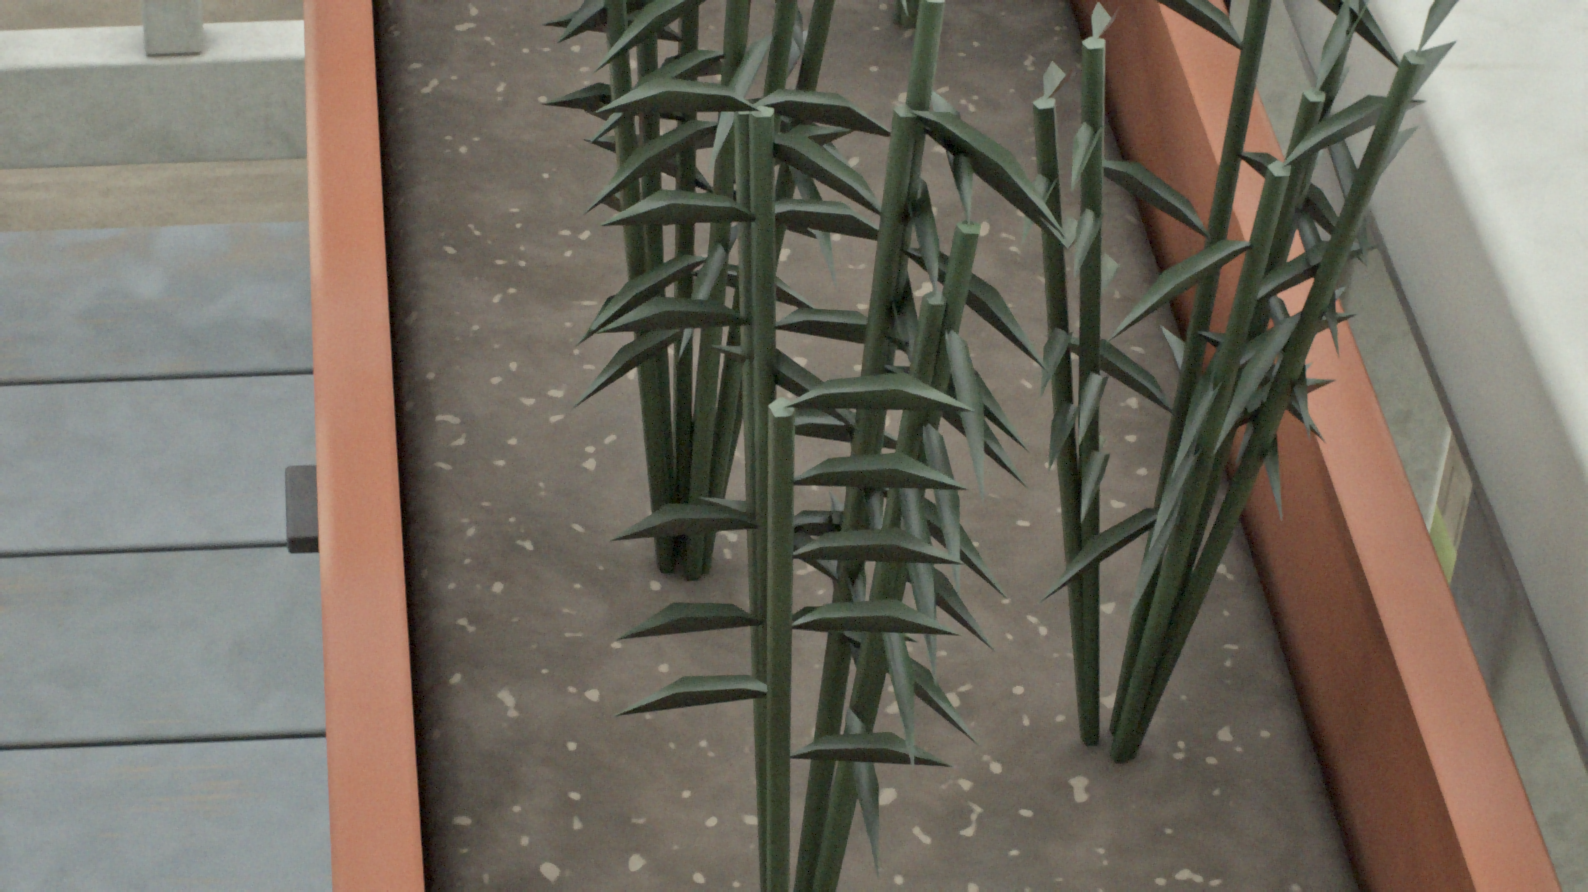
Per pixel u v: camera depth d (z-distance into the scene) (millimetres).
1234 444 607
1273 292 478
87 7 5169
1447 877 495
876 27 695
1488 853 487
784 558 427
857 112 445
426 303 623
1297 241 592
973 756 544
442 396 603
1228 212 495
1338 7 471
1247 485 502
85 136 1986
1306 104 463
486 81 675
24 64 1954
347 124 605
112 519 1911
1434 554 534
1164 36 644
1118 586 575
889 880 523
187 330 2037
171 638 1843
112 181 3344
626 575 571
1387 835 524
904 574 458
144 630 1846
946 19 699
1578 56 585
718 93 432
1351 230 467
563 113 668
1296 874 528
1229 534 509
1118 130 685
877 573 458
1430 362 714
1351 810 543
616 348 615
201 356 2020
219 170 3667
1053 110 478
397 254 637
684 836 528
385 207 683
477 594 566
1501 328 542
